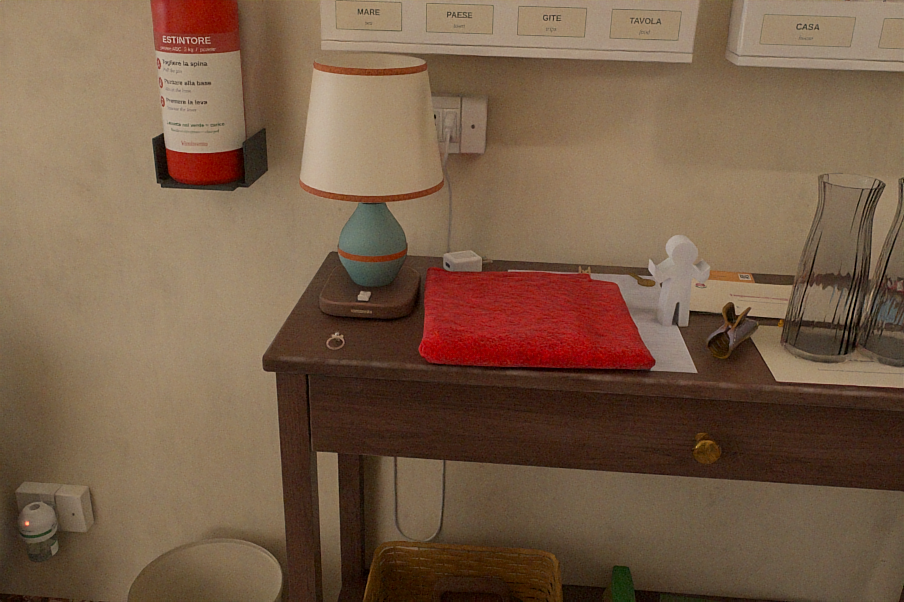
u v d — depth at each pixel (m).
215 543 1.479
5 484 1.524
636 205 1.234
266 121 1.233
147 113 1.243
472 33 1.096
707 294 1.153
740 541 1.439
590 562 1.482
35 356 1.417
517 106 1.195
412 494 1.459
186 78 1.093
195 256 1.323
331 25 1.107
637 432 0.977
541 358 0.939
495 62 1.175
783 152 1.188
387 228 1.079
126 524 1.536
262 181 1.268
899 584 1.446
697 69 1.156
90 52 1.216
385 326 1.048
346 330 1.034
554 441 0.991
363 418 1.001
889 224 1.214
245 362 1.388
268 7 1.172
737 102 1.168
